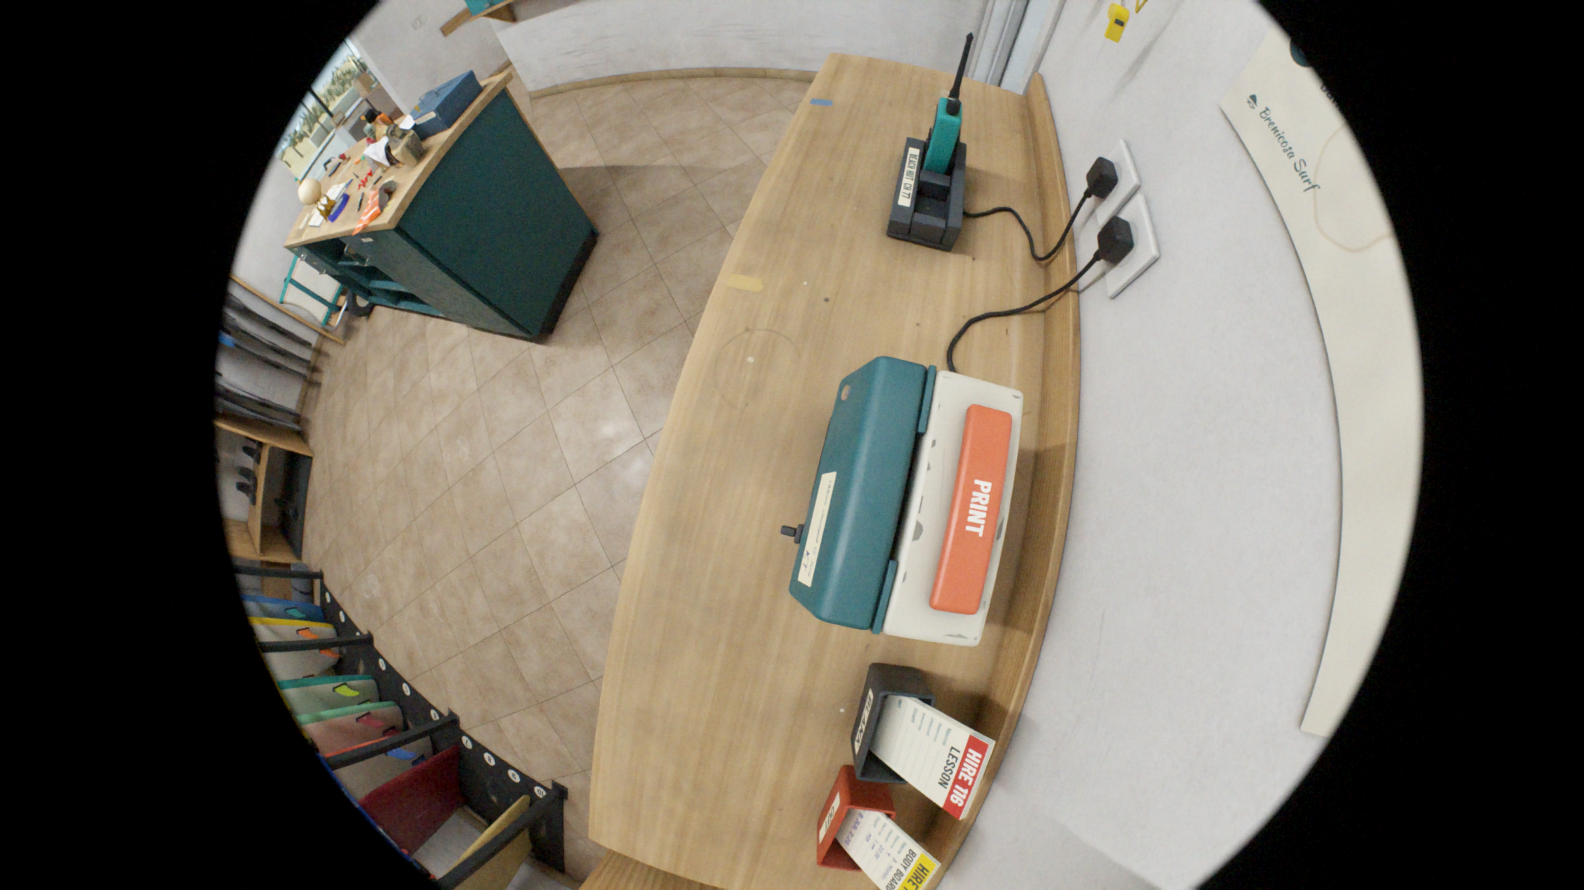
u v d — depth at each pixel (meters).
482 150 0.797
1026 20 0.986
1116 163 0.324
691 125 1.791
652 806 0.334
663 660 0.390
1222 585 0.151
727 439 0.453
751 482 0.442
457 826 0.722
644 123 1.817
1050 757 0.236
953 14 1.270
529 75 1.799
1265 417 0.145
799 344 0.481
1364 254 0.058
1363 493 0.063
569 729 1.085
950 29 1.360
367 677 0.947
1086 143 0.408
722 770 0.355
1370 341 0.063
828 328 0.486
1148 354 0.281
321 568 1.147
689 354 0.479
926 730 0.290
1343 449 0.081
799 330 0.486
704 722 0.372
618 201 1.655
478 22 1.632
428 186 0.665
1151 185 0.273
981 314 0.492
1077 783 0.188
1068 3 0.393
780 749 0.364
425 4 0.965
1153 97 0.242
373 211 0.565
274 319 0.997
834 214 0.531
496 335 1.489
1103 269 0.371
